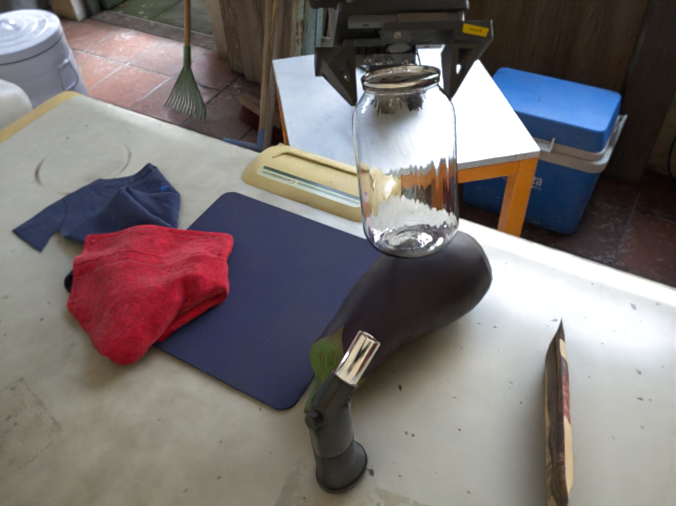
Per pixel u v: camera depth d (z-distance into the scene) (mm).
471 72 1263
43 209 850
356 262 747
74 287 734
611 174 2177
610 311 681
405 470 568
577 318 677
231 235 792
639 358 637
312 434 480
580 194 1852
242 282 735
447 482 558
